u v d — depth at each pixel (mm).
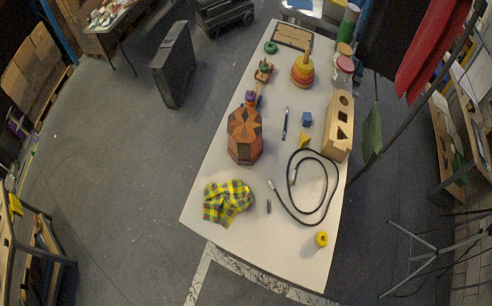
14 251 511
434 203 1322
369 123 1067
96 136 1768
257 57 848
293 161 643
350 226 1345
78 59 2541
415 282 1071
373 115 1026
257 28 2320
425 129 1680
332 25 902
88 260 1252
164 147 1669
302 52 862
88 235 1343
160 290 1208
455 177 944
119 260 1279
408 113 1770
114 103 1937
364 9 979
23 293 774
